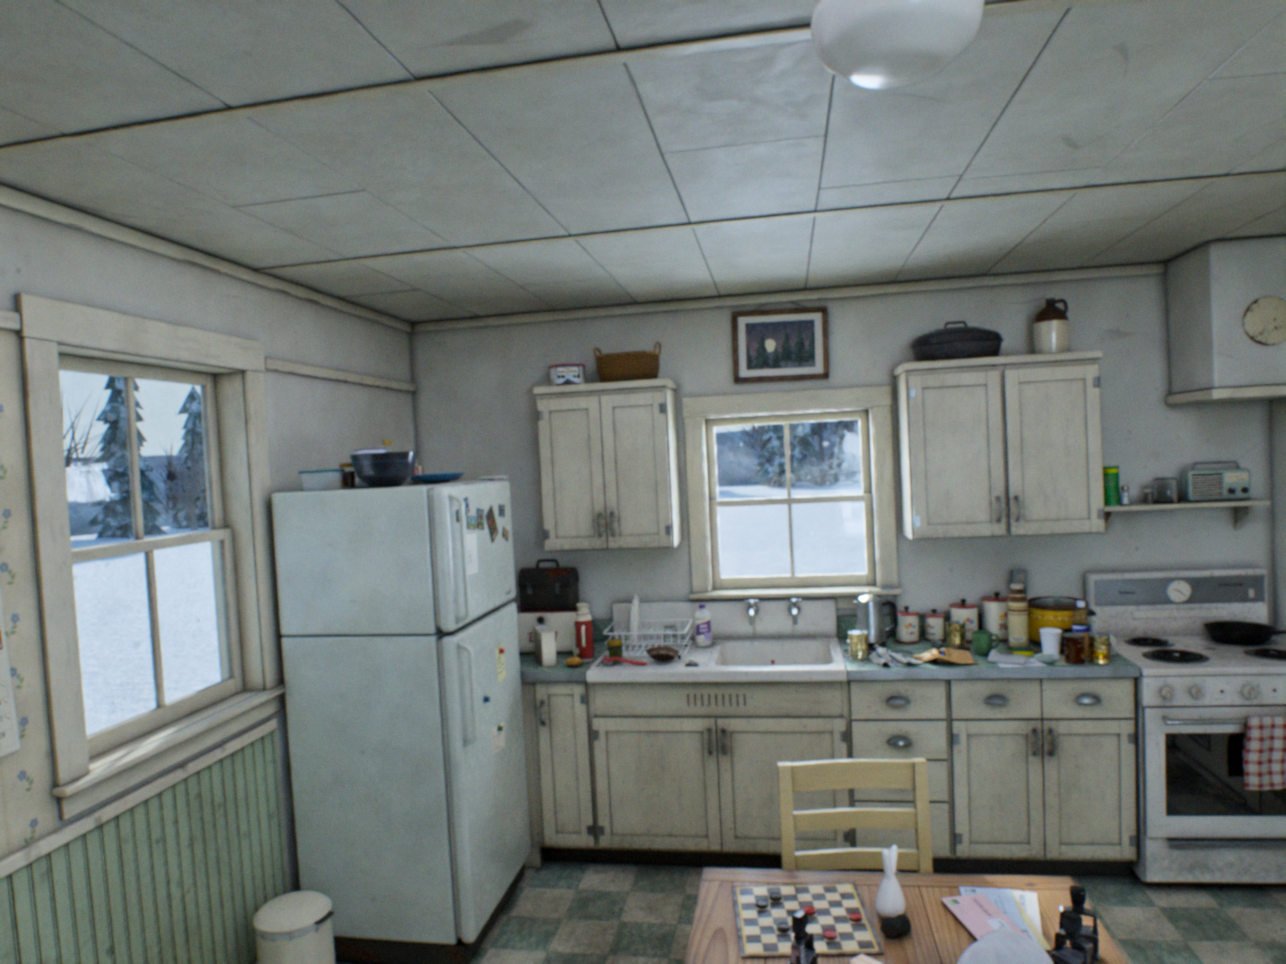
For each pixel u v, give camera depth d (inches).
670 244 118.98
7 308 80.76
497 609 135.79
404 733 117.56
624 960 118.91
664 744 142.32
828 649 154.42
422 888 118.12
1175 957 111.24
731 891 80.23
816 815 90.75
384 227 103.10
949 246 128.14
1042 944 68.18
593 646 150.37
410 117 71.06
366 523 117.22
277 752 121.07
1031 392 139.98
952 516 143.07
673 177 90.20
